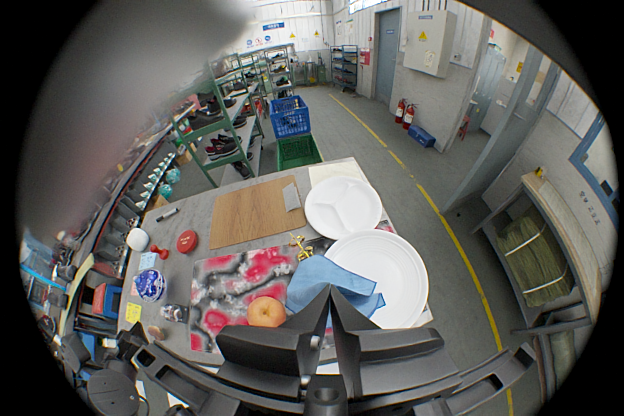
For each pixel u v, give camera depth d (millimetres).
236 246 416
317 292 147
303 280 324
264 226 446
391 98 2467
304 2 2431
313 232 427
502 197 1014
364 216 438
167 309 251
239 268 375
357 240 382
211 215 492
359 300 262
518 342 385
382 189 1475
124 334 85
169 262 387
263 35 3106
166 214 497
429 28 891
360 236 384
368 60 2577
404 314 267
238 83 1899
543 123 385
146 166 1410
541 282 357
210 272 369
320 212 460
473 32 557
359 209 453
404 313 268
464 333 634
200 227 464
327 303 89
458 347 588
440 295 847
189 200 551
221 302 320
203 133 895
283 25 2964
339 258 363
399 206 1340
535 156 557
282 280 353
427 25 883
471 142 2032
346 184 503
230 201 518
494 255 906
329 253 360
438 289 876
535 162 571
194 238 417
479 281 823
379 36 1987
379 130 2196
